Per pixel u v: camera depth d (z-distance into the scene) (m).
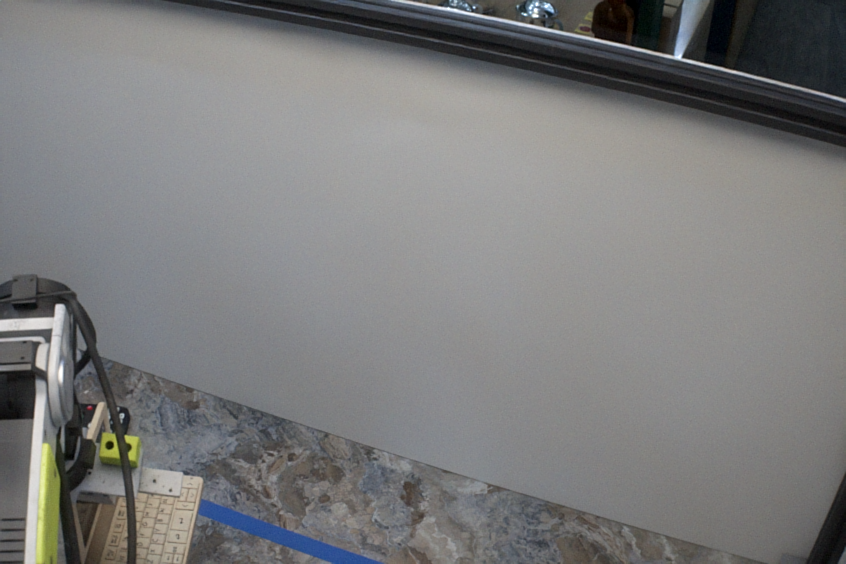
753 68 4.598
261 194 1.189
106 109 1.208
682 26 2.437
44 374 0.646
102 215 1.300
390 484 1.286
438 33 0.981
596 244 1.065
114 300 1.373
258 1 1.033
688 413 1.130
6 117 1.276
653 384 1.128
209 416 1.364
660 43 2.283
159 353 1.393
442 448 1.292
